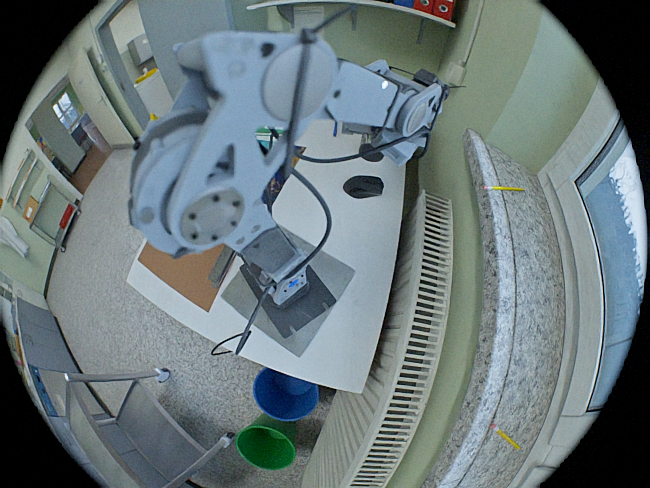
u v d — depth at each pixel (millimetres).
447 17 301
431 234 422
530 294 199
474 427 130
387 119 141
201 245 99
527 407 117
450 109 575
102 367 801
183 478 239
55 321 775
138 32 968
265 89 59
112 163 1876
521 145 292
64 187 1208
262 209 135
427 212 498
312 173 542
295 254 234
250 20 652
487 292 231
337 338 373
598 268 93
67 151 1593
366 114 122
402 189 522
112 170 1793
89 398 488
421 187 866
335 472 278
